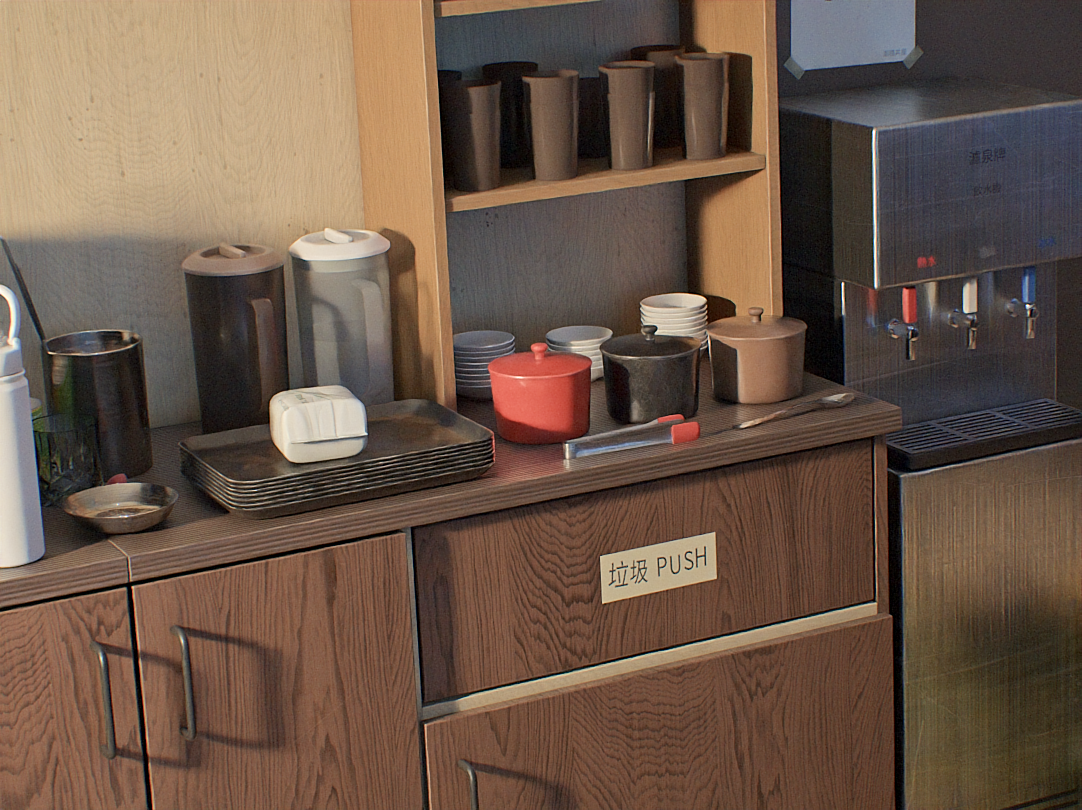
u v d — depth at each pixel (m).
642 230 3.552
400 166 3.219
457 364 3.320
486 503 2.975
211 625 2.851
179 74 3.201
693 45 3.482
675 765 3.179
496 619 3.039
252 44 3.236
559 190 3.231
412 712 2.992
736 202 3.446
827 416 3.192
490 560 3.018
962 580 3.498
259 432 3.077
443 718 3.019
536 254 3.485
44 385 3.208
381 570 2.933
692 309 3.431
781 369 3.249
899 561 3.448
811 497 3.209
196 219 3.252
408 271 3.251
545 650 3.079
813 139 3.469
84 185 3.176
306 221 3.321
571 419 3.127
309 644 2.911
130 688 2.823
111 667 2.807
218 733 2.883
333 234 3.203
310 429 2.958
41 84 3.124
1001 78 3.796
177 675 2.845
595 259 3.528
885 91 3.628
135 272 3.230
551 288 3.506
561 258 3.504
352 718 2.957
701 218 3.538
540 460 3.065
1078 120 3.483
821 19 3.630
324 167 3.316
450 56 3.364
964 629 3.518
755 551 3.188
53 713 2.788
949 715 3.539
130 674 2.819
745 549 3.180
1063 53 3.838
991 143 3.425
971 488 3.471
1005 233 3.468
